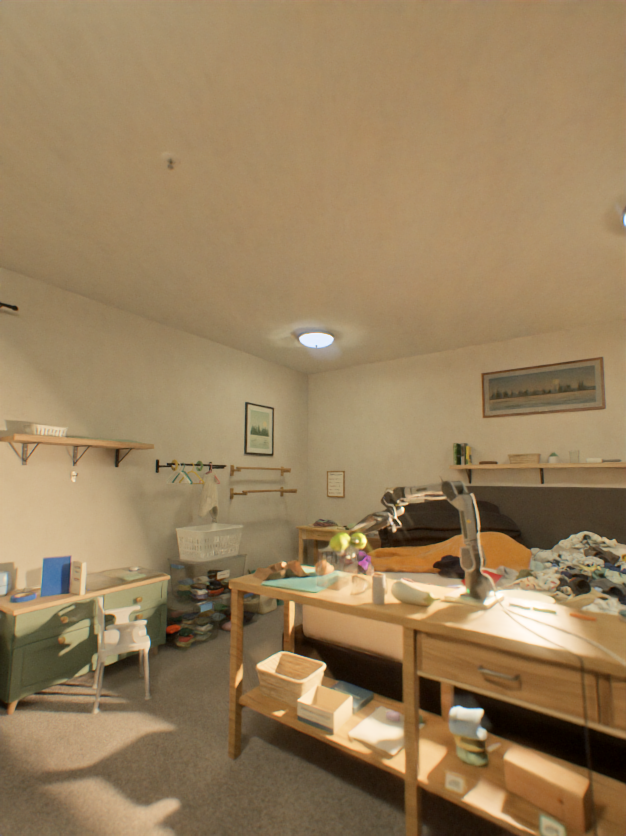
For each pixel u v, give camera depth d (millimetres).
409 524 3128
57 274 2569
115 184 1780
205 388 3727
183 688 2335
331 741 1506
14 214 1998
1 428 2454
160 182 1763
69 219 2024
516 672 1168
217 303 2985
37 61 1282
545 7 1134
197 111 1427
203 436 3685
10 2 1135
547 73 1305
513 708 1557
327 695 1717
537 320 3288
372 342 3843
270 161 1642
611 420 3261
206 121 1465
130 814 1488
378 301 2946
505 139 1541
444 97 1374
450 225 2054
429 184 1768
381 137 1527
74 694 2283
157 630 2739
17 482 2506
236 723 1768
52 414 2680
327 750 1811
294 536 4686
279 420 4560
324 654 2051
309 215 1978
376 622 1965
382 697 1791
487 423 3799
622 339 3259
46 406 2653
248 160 1638
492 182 1758
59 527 2684
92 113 1446
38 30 1198
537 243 2212
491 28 1178
